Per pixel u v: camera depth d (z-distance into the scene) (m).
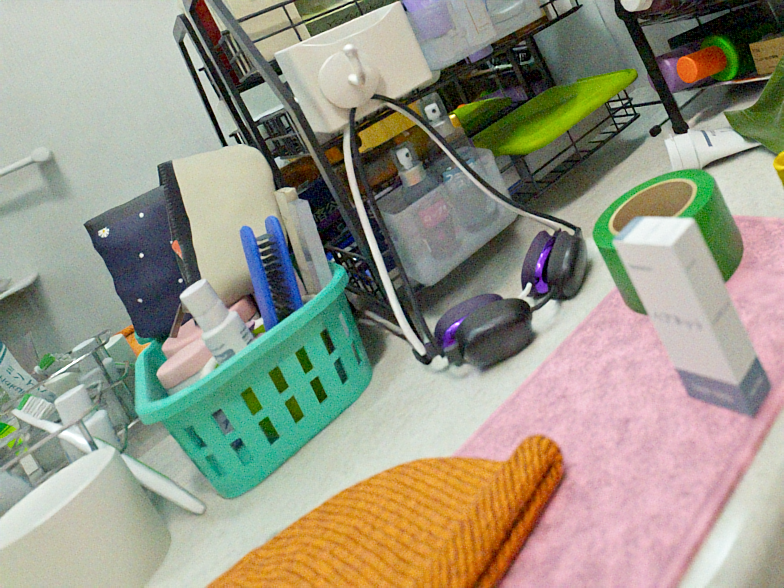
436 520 0.304
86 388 0.487
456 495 0.314
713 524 0.249
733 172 0.548
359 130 0.543
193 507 0.421
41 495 0.392
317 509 0.354
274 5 0.560
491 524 0.266
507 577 0.264
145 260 0.554
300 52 0.467
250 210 0.560
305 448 0.442
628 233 0.305
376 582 0.285
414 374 0.470
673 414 0.308
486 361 0.422
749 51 0.694
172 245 0.549
